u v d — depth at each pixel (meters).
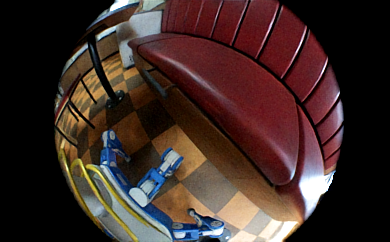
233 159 0.240
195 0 0.203
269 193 0.166
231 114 0.118
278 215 0.144
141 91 0.710
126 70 0.899
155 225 0.110
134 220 0.097
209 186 0.428
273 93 0.171
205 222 0.183
